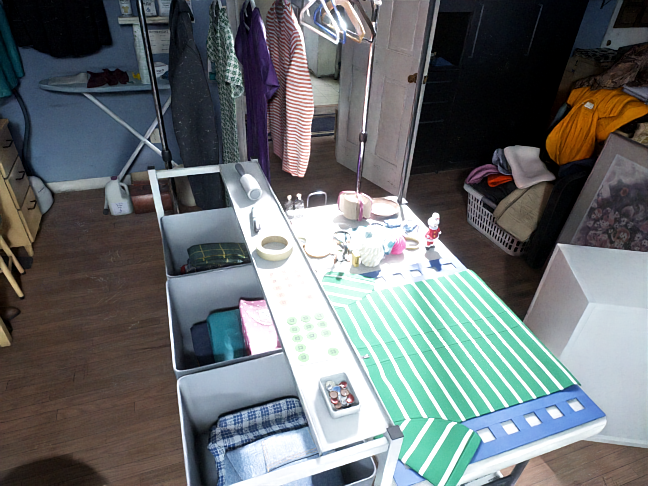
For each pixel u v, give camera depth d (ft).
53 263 8.862
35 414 6.195
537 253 8.870
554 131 9.539
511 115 12.546
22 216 8.467
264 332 4.440
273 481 2.424
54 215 10.258
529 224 8.878
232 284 4.893
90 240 9.540
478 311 4.699
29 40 8.756
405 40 9.750
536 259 9.418
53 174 10.845
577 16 11.411
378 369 4.019
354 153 12.421
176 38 5.219
